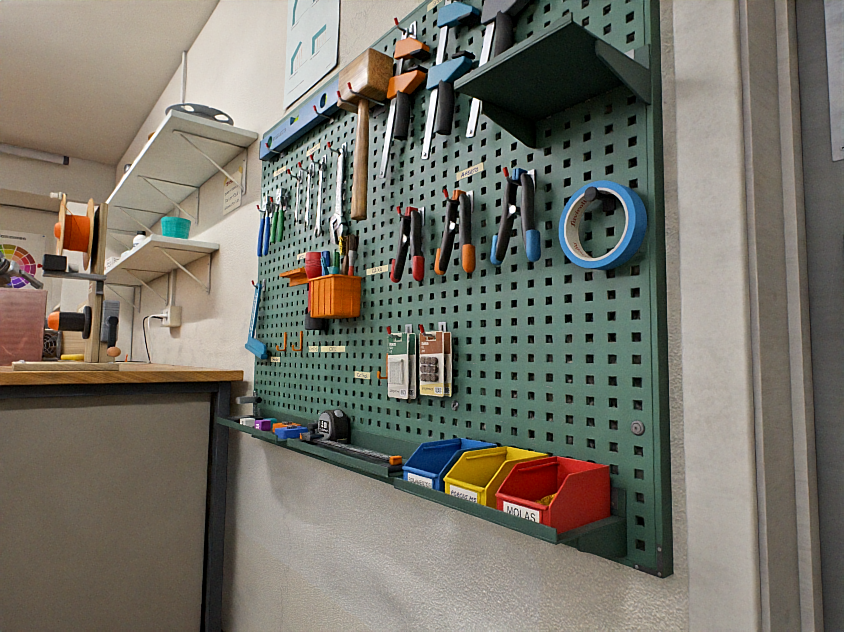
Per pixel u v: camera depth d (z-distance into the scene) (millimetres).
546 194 705
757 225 528
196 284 2058
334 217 1125
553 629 682
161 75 2600
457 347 824
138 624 1393
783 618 514
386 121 1022
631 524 584
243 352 1614
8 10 2119
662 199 596
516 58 571
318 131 1251
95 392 1331
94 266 1452
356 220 1008
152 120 2927
